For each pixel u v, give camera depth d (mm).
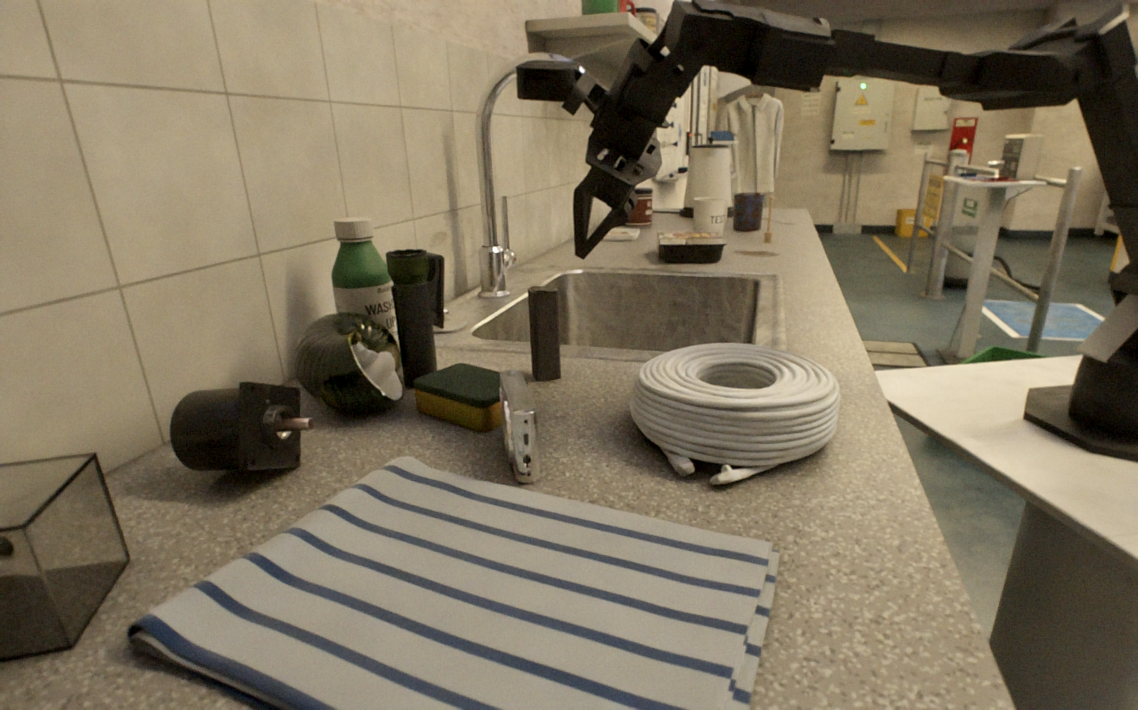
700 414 469
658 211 2152
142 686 301
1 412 427
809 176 7665
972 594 1657
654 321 1217
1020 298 4562
